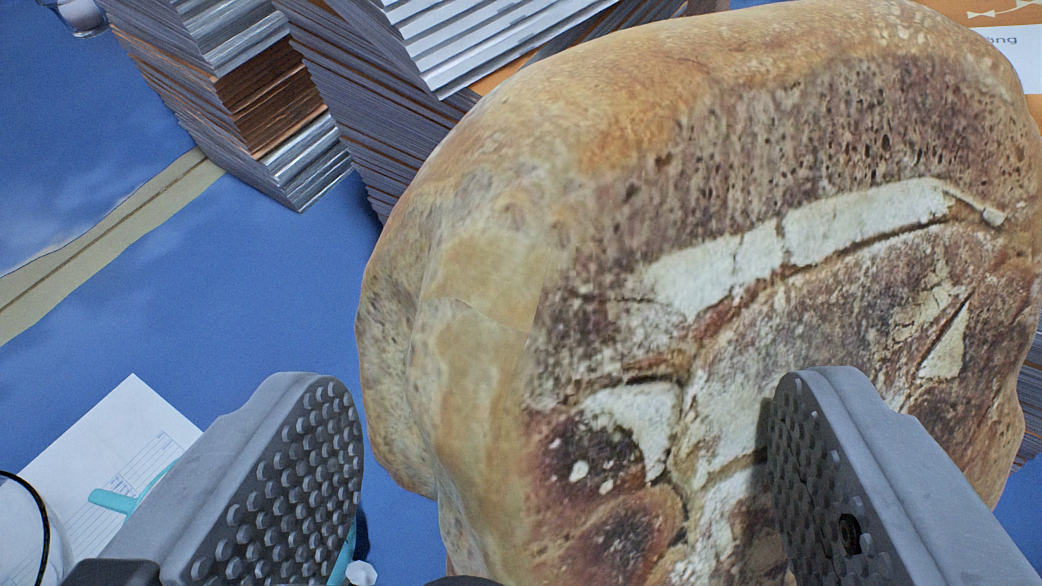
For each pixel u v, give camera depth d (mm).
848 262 121
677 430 107
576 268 88
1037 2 230
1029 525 371
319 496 107
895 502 72
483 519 95
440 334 88
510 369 87
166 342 533
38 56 877
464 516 99
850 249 121
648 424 103
